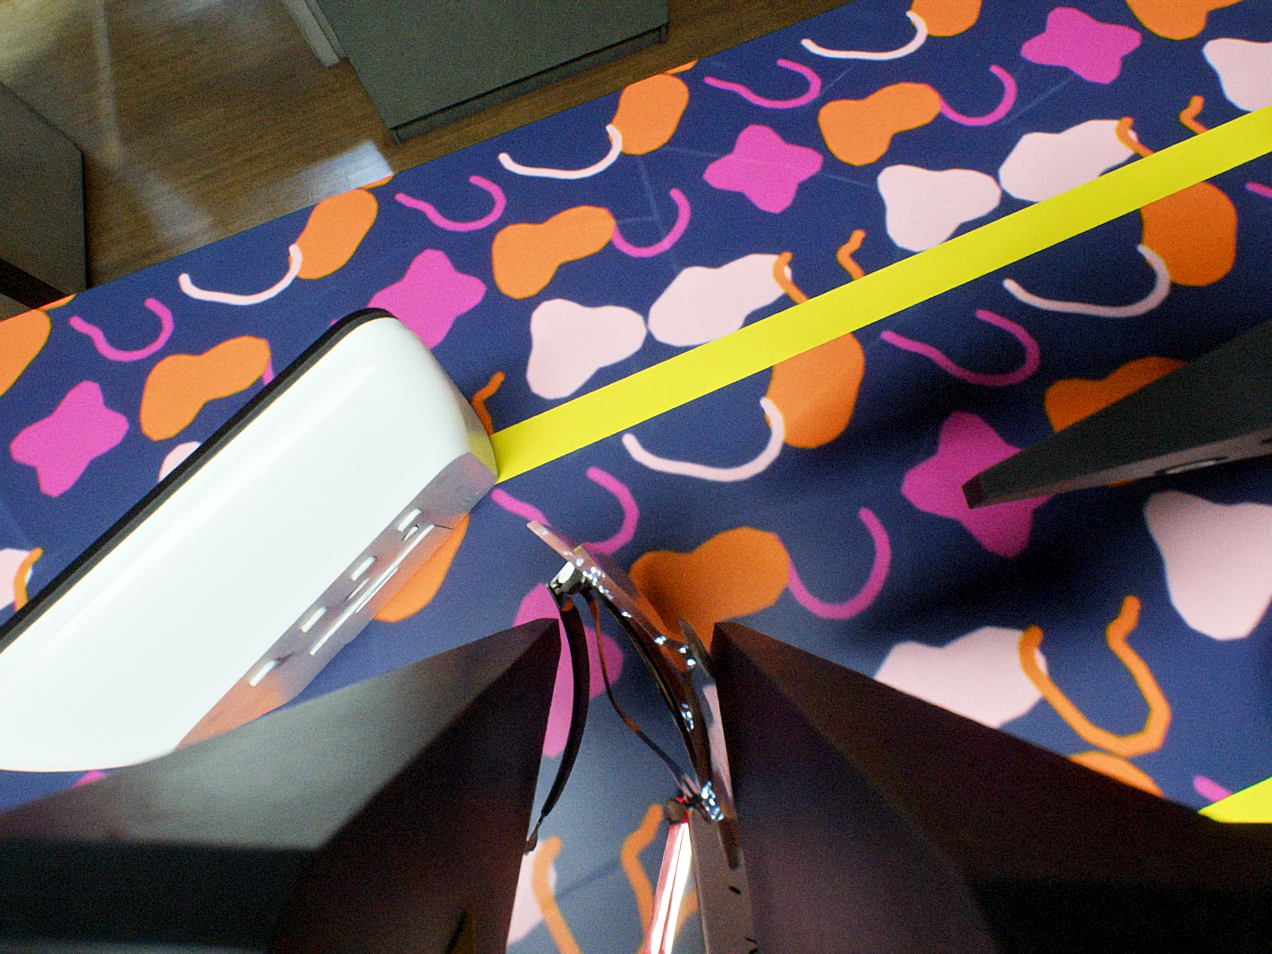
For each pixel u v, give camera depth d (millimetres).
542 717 98
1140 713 160
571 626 118
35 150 1330
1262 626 165
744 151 250
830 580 181
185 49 1619
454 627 188
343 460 126
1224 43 245
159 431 228
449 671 68
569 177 255
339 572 134
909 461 193
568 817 165
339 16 1088
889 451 195
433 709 52
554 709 176
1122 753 157
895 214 230
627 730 172
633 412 210
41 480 226
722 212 239
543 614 187
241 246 261
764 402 206
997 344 205
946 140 241
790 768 58
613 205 247
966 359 204
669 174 250
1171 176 223
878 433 197
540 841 164
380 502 135
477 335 229
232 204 1372
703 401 209
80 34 1700
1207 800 151
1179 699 160
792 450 198
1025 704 164
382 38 1150
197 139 1472
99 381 241
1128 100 239
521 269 239
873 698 59
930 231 225
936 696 167
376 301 241
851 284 220
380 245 252
